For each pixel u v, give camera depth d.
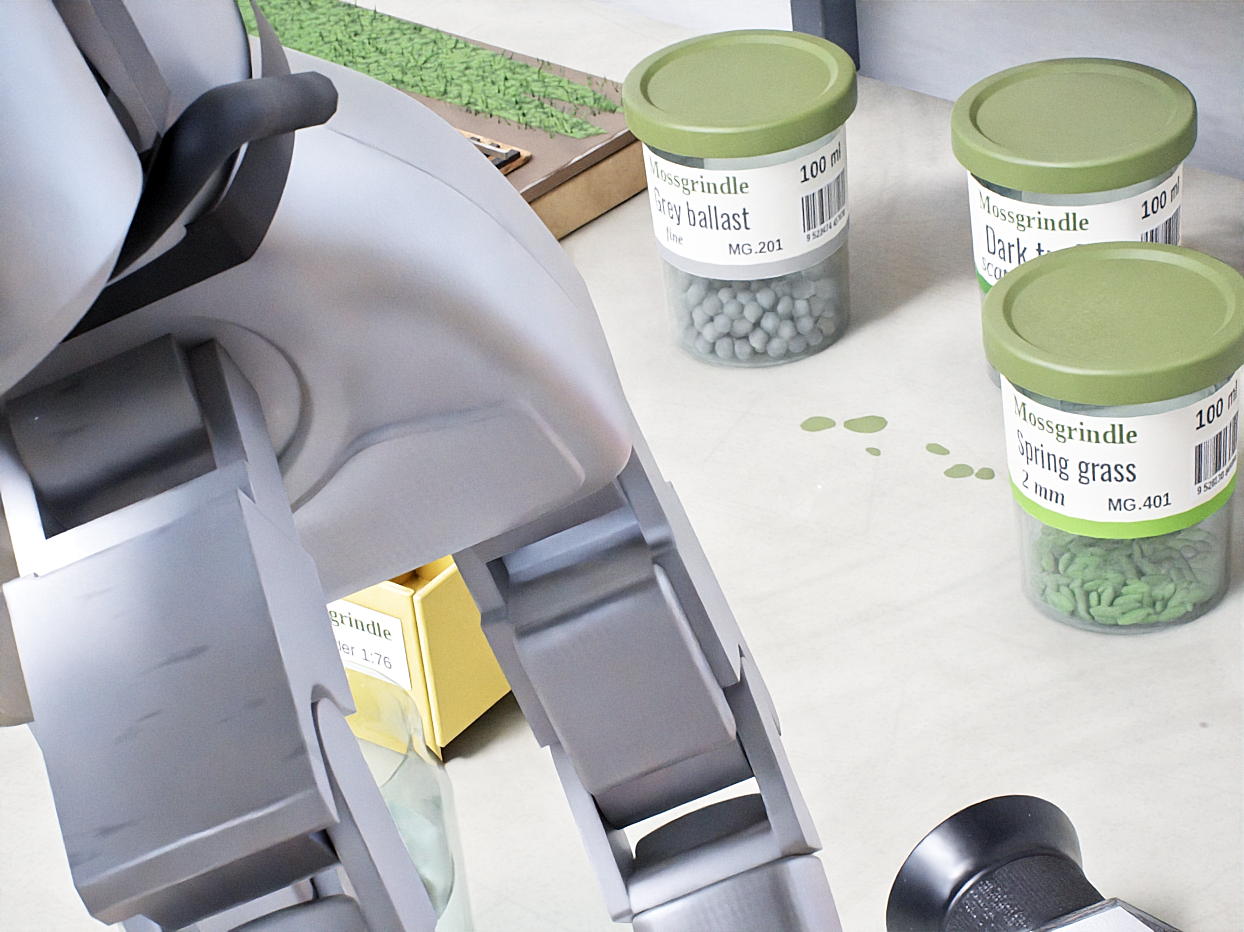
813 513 0.868
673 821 0.423
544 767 0.785
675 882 0.409
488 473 0.375
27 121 0.256
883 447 0.892
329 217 0.344
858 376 0.925
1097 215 0.862
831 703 0.796
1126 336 0.777
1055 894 0.666
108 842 0.318
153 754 0.320
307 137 0.346
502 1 1.170
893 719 0.788
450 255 0.356
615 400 0.383
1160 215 0.872
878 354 0.934
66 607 0.329
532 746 0.793
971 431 0.894
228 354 0.347
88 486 0.343
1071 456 0.781
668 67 0.928
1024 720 0.782
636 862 0.422
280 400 0.355
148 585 0.327
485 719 0.804
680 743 0.403
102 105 0.271
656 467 0.410
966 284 0.963
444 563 0.834
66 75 0.264
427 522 0.379
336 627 0.785
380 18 1.107
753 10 1.124
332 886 0.419
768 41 0.935
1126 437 0.773
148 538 0.329
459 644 0.778
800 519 0.866
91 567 0.330
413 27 1.098
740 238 0.909
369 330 0.350
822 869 0.418
